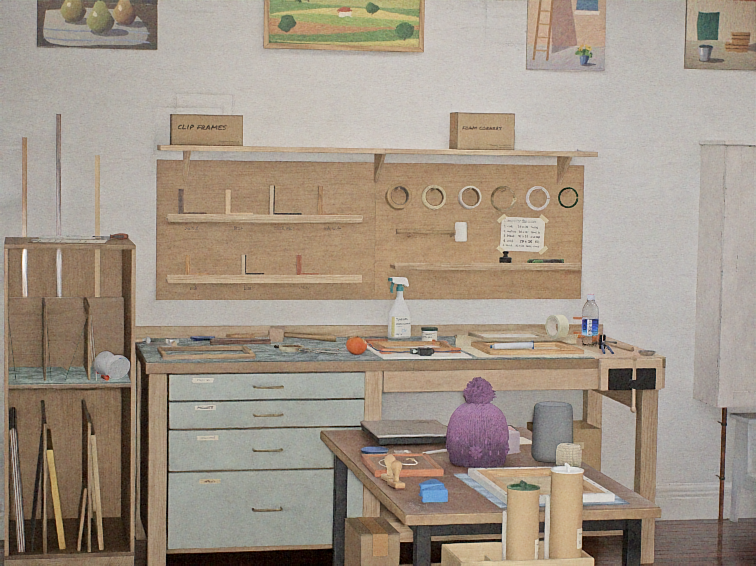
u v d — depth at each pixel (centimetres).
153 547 676.4
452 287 771.9
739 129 794.5
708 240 782.9
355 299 763.5
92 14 729.9
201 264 748.6
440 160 767.6
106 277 739.0
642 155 786.2
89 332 682.2
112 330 725.2
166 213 743.7
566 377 701.4
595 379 704.0
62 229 737.2
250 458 679.3
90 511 684.3
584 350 725.5
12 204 732.2
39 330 719.2
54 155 733.9
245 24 745.2
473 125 751.4
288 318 760.1
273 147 732.1
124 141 739.2
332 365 681.4
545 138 776.4
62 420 740.5
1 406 738.5
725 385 772.8
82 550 687.9
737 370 774.2
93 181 738.1
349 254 761.2
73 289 736.7
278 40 745.5
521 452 542.7
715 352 775.2
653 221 790.0
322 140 756.3
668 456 801.3
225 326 750.3
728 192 765.2
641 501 471.7
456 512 454.0
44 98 731.0
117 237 707.8
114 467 746.7
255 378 676.9
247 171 749.1
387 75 759.5
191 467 674.9
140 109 739.4
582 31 773.3
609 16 777.4
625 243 788.2
